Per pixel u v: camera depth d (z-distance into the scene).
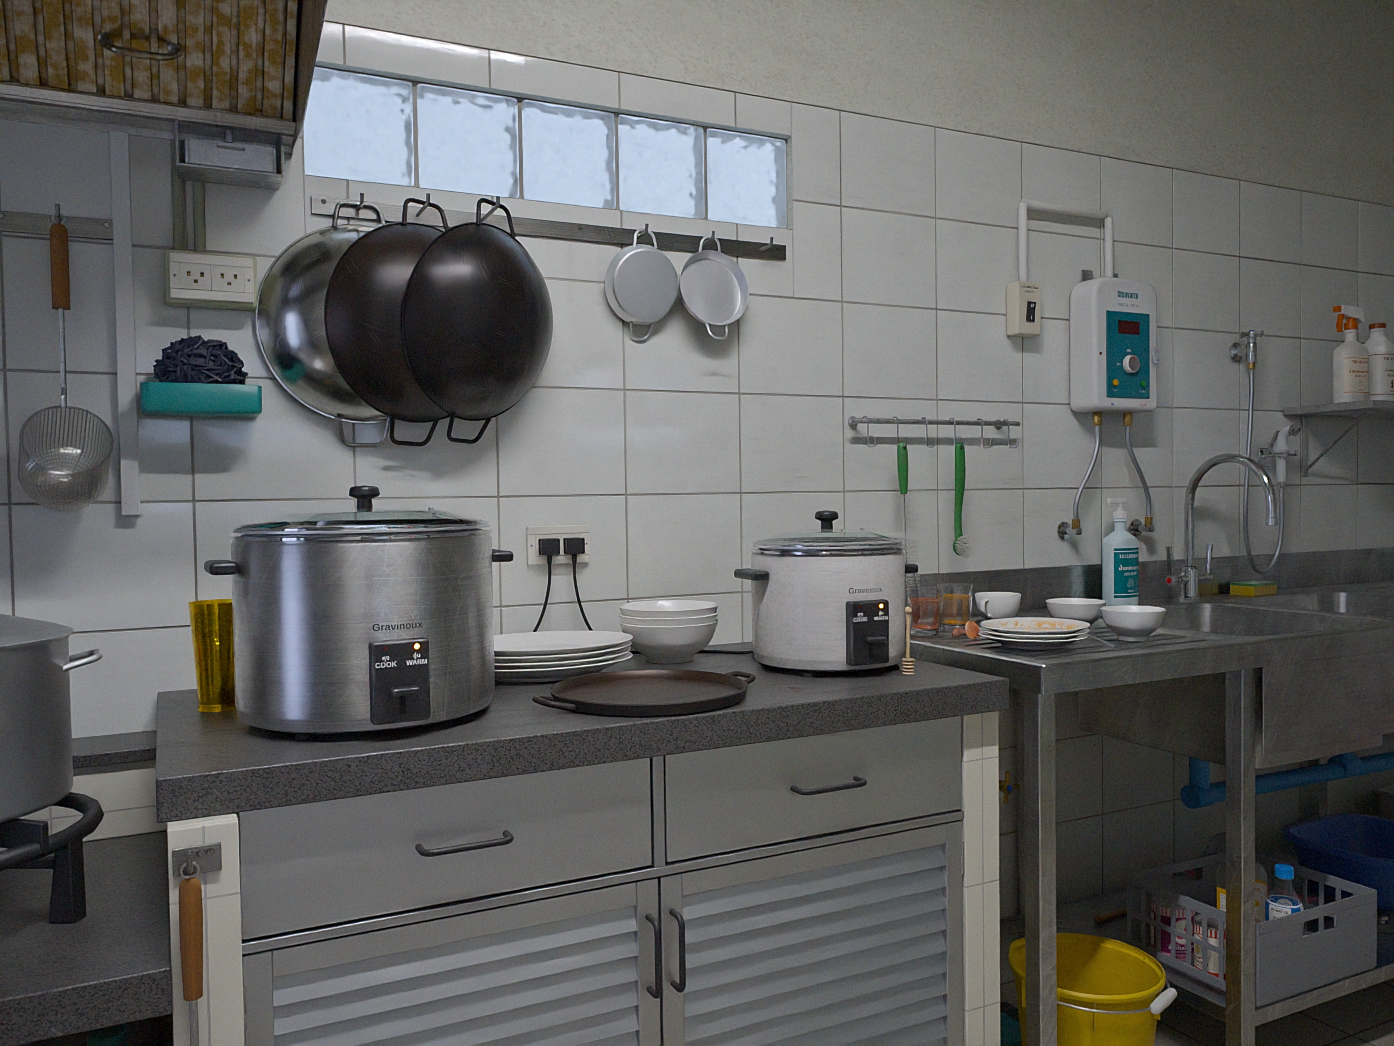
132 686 1.685
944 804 1.683
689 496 2.110
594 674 1.689
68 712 1.315
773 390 2.190
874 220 2.292
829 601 1.716
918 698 1.620
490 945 1.371
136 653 1.686
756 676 1.754
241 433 1.747
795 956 1.574
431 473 1.885
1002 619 2.041
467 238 1.746
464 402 1.792
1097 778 2.620
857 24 2.262
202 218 1.697
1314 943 2.056
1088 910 2.465
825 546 1.718
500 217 1.924
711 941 1.518
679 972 1.449
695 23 2.094
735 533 2.158
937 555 2.387
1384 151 3.071
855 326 2.276
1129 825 2.672
